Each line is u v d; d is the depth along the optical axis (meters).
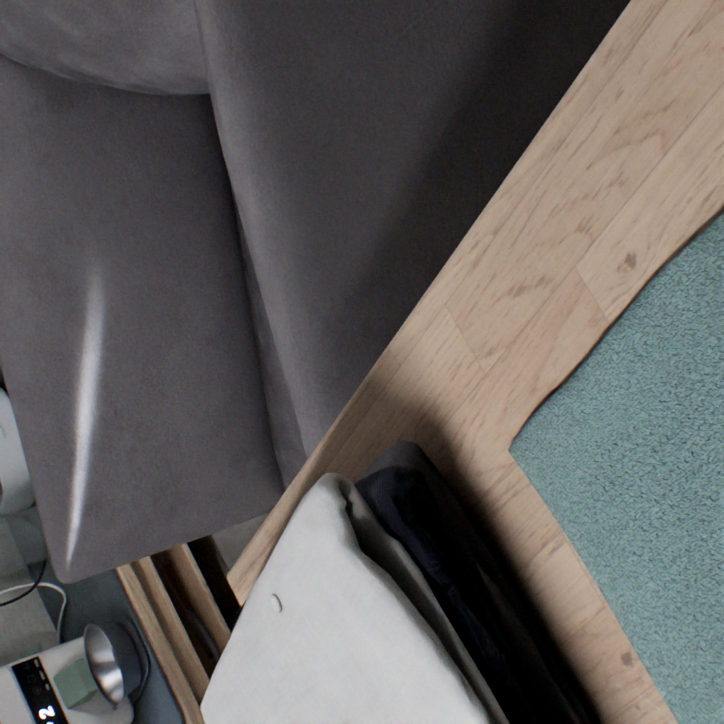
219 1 1.346
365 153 1.402
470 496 0.904
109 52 1.664
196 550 3.432
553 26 1.499
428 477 0.897
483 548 0.891
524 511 0.867
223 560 3.342
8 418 3.264
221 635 3.173
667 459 0.759
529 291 0.817
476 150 1.456
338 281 1.390
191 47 1.590
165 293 1.903
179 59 1.623
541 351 0.821
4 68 1.863
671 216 0.723
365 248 1.402
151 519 1.988
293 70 1.368
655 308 0.738
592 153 0.754
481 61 1.458
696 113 0.695
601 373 0.778
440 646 0.850
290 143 1.367
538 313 0.815
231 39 1.349
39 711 3.101
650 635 0.800
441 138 1.438
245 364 1.986
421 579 0.869
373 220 1.406
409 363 0.919
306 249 1.376
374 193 1.406
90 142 1.862
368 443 0.976
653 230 0.734
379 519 0.894
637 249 0.746
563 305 0.798
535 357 0.826
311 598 0.943
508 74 1.474
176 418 1.951
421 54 1.427
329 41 1.384
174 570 3.274
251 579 1.147
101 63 1.704
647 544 0.786
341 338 1.392
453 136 1.444
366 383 0.961
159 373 1.925
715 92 0.684
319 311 1.383
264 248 1.379
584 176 0.762
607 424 0.786
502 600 0.877
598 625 0.840
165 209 1.887
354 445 0.990
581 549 0.827
